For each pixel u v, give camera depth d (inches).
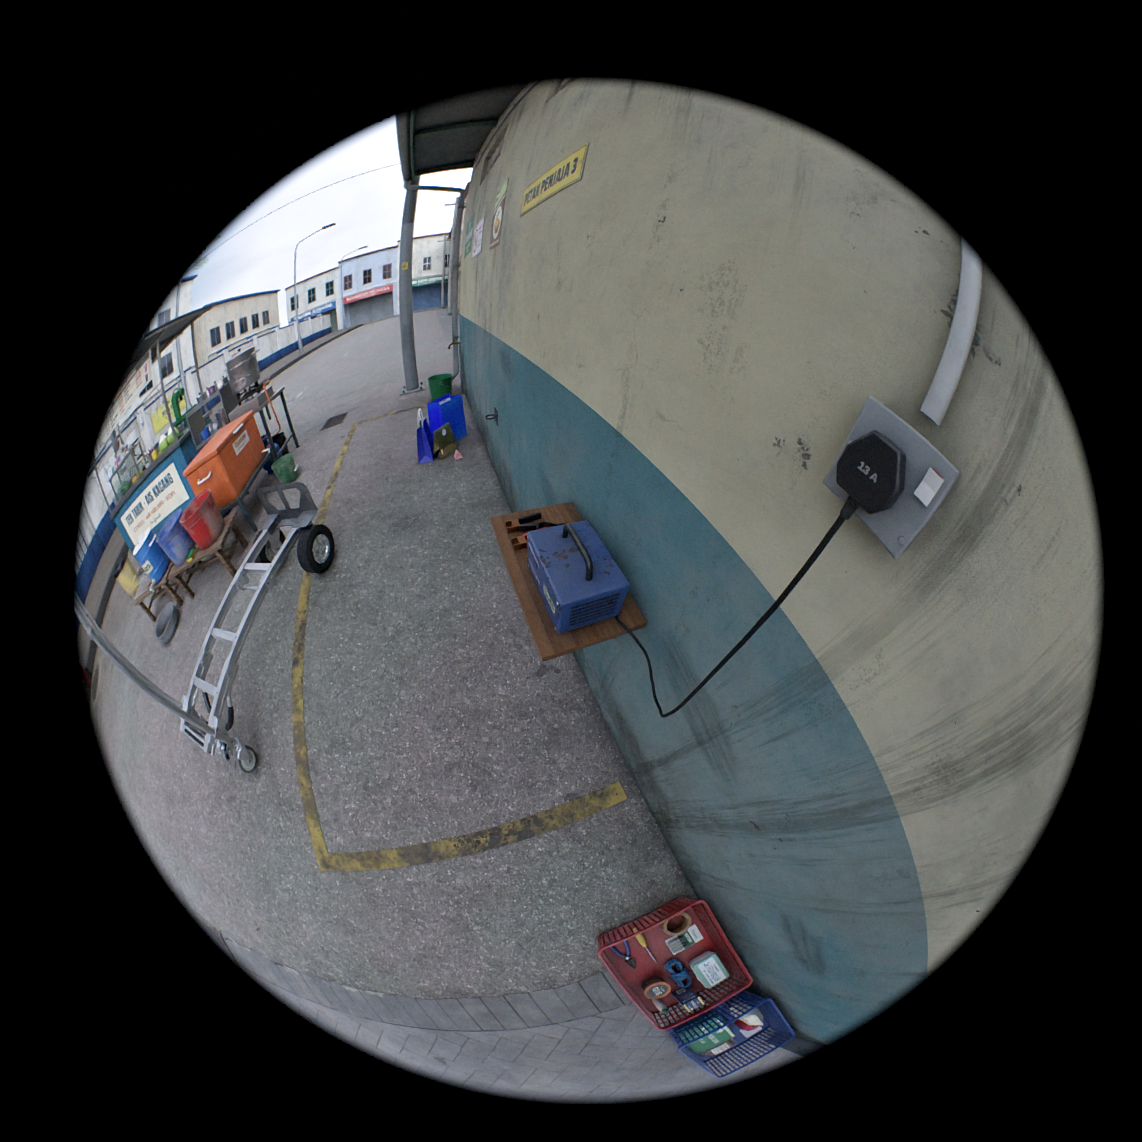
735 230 6.40
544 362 29.55
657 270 11.51
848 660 9.85
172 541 26.99
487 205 31.17
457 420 82.05
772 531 12.32
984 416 2.61
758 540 13.20
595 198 11.07
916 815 5.79
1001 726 2.98
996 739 3.07
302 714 34.64
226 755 21.03
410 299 81.43
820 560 10.40
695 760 22.78
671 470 17.45
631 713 33.15
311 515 45.84
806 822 12.16
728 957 18.95
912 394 4.79
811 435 9.07
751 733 16.19
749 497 12.97
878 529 6.61
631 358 16.95
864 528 8.26
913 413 5.07
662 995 15.30
